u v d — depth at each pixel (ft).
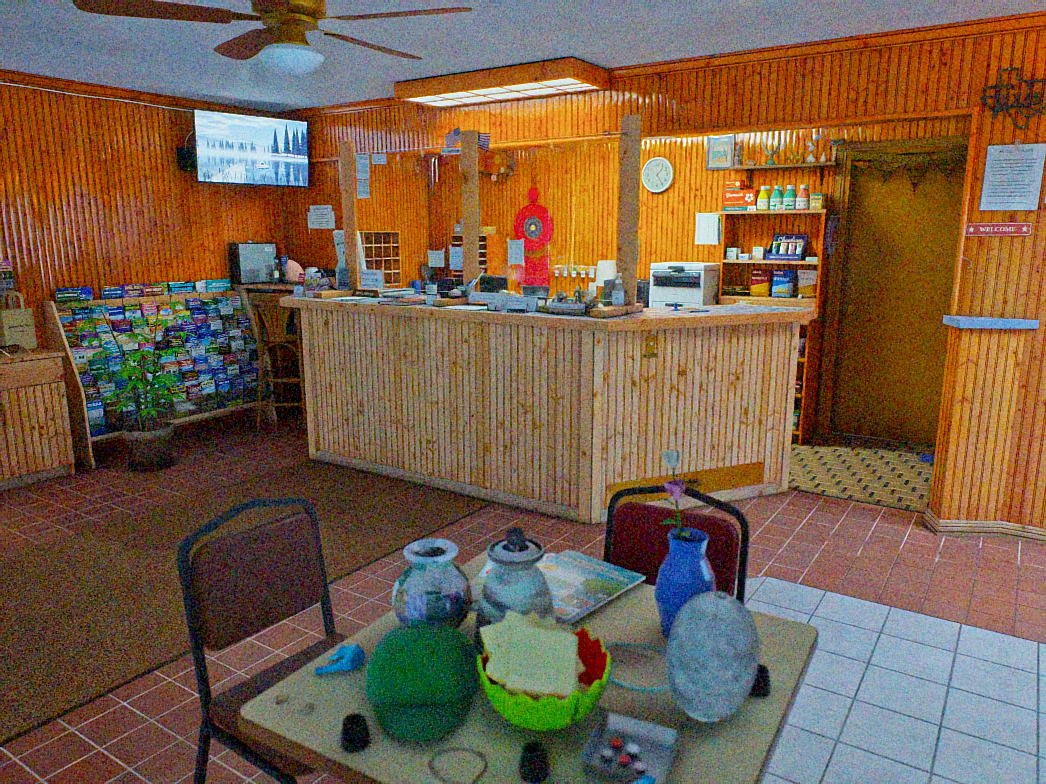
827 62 12.721
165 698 8.102
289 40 8.499
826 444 17.872
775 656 4.465
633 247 12.848
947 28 11.622
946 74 11.826
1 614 9.834
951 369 12.248
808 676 8.511
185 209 18.432
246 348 19.429
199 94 17.489
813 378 18.091
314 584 6.321
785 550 11.894
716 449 13.772
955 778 6.919
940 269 16.978
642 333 12.689
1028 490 12.160
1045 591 10.536
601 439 12.705
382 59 13.965
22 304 15.188
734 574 6.045
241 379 18.889
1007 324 11.724
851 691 8.233
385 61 14.128
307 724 3.845
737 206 18.427
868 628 9.546
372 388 15.350
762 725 3.839
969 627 9.572
